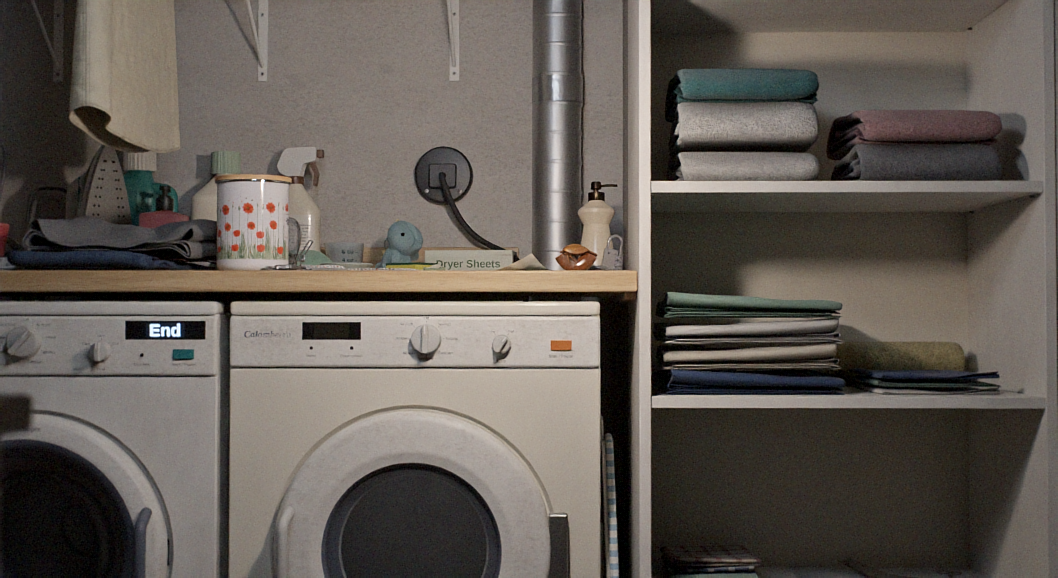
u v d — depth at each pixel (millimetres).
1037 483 2304
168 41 2633
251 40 3050
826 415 2710
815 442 2709
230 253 2419
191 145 3046
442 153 3003
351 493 2322
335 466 2295
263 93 3046
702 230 2725
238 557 2334
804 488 2707
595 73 3033
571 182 2936
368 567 2815
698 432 2714
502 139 3033
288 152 2966
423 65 3041
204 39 3052
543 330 2329
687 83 2328
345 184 3037
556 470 2328
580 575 2322
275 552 2299
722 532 2707
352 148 3039
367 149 3038
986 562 2588
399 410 2343
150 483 2347
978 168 2310
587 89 3033
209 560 2335
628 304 2716
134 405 2344
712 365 2324
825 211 2697
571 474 2327
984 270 2600
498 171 3031
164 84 2604
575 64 2950
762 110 2346
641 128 2286
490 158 3032
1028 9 2350
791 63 2731
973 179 2319
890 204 2528
